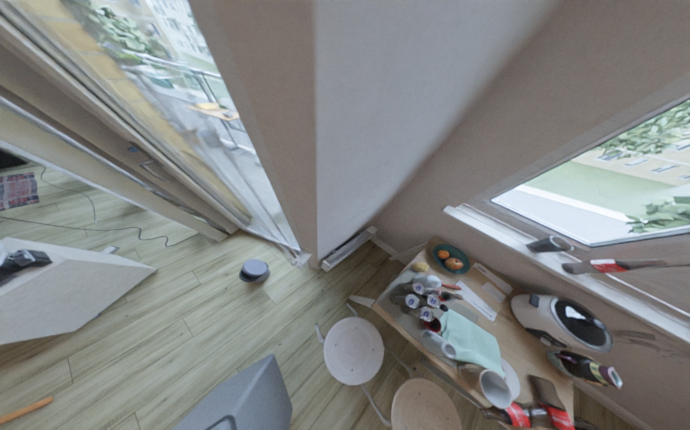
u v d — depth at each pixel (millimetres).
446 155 668
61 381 841
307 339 1090
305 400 909
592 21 322
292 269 1393
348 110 177
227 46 194
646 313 554
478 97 444
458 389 795
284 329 1110
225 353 992
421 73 207
